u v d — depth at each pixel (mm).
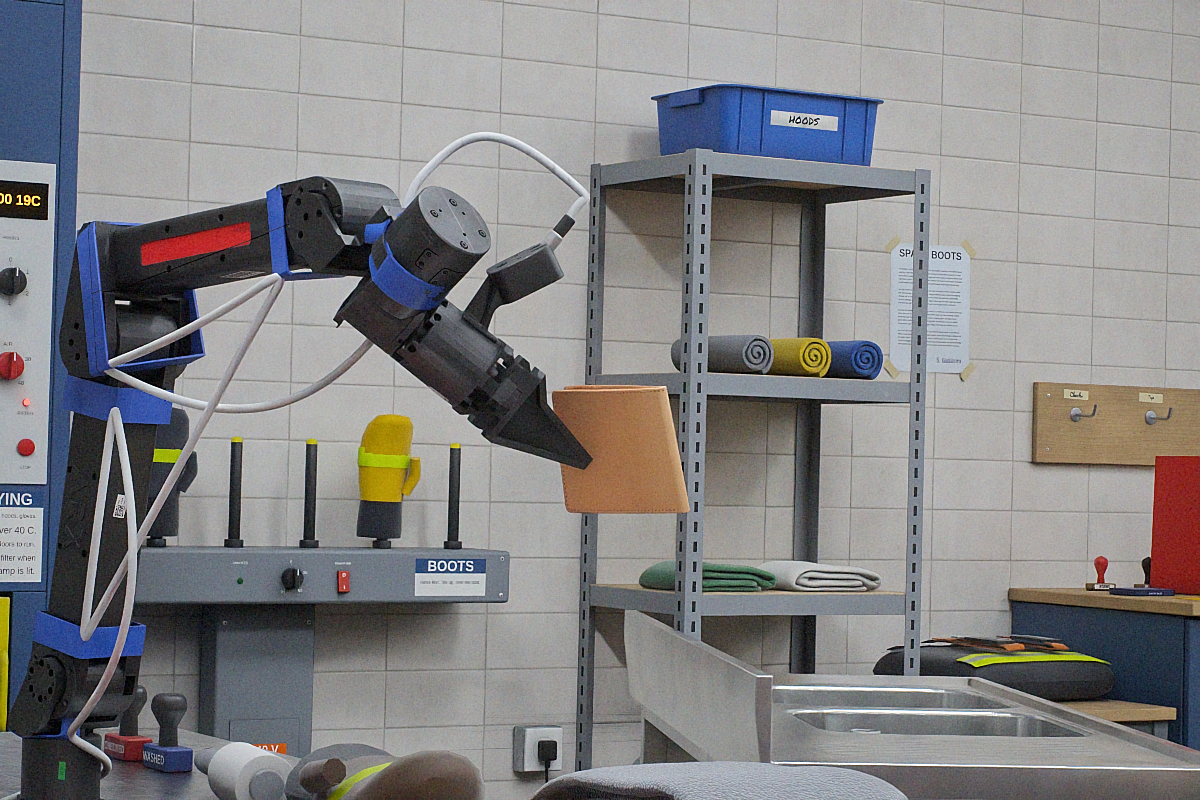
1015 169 6304
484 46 5623
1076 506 6384
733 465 5916
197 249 2091
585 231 5739
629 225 5792
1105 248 6433
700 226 5402
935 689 4620
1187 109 6562
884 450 6114
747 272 5938
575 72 5729
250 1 5368
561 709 5700
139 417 2155
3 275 4173
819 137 5602
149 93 5263
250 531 5359
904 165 6148
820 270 6000
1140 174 6490
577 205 2007
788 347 5596
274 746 5266
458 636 5582
